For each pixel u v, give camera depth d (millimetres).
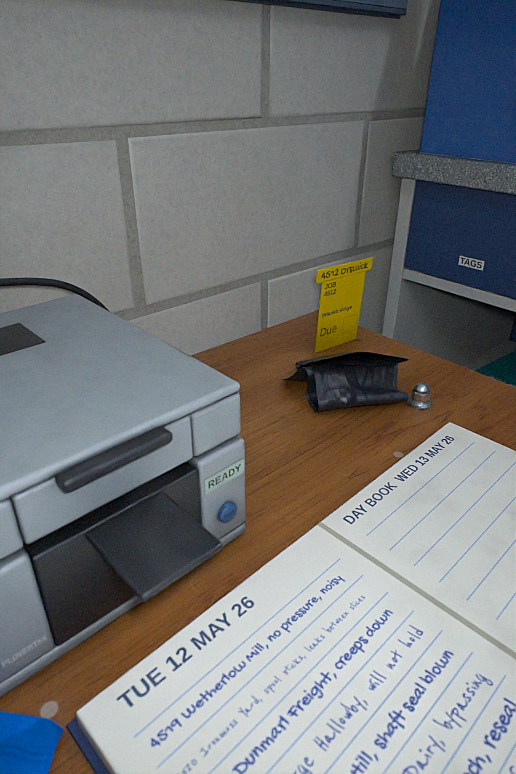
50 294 571
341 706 298
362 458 520
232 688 306
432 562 387
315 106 714
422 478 467
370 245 909
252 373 667
